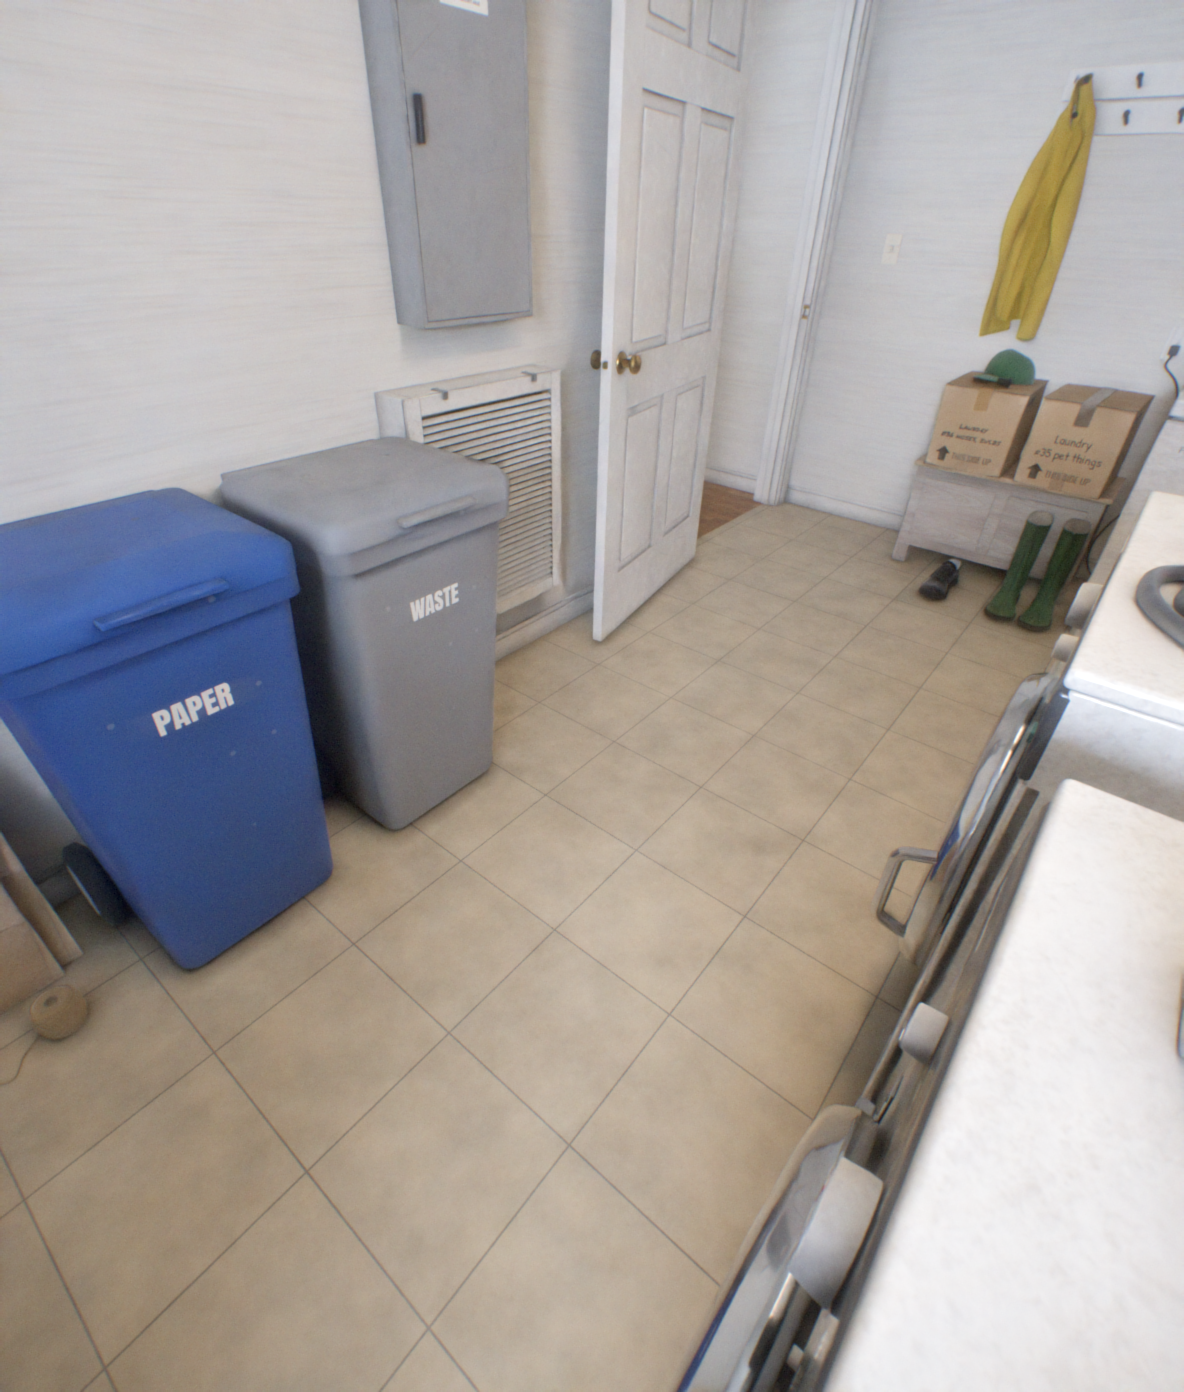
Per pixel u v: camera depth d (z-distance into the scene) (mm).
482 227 1627
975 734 2148
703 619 2712
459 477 1393
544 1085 1254
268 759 1305
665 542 2800
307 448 1606
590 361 2058
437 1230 1073
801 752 2054
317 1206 1094
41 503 1256
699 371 2576
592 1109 1223
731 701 2260
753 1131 1200
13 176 1071
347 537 1206
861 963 1477
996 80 2605
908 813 1854
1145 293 2601
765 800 1881
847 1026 1361
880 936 1534
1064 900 400
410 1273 1029
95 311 1211
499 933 1515
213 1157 1147
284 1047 1299
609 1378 942
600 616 2471
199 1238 1057
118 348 1257
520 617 2455
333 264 1494
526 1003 1383
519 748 2035
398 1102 1224
